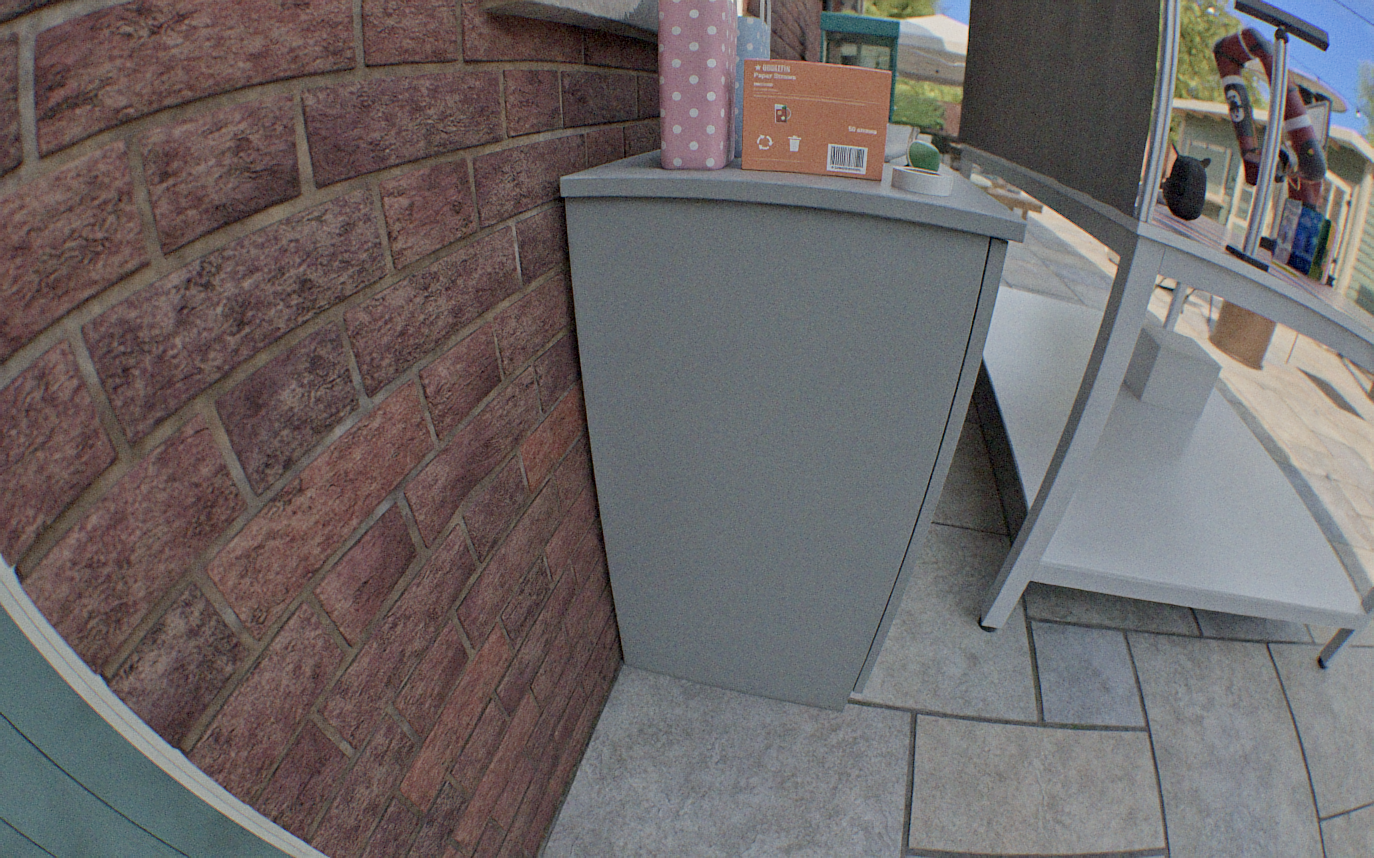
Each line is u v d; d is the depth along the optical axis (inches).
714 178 18.55
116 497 6.39
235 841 15.76
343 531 13.13
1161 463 46.59
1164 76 16.33
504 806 24.17
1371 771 19.84
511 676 24.02
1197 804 26.25
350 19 8.67
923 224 17.83
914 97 552.80
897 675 39.73
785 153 20.01
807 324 21.48
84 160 4.07
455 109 13.66
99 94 3.75
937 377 21.21
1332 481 59.00
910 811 31.00
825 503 26.56
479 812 21.67
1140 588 34.94
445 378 16.69
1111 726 33.82
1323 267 29.73
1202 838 23.86
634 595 34.93
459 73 13.22
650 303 22.71
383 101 10.89
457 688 19.70
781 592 31.16
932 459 23.50
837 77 17.79
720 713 37.59
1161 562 35.42
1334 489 57.03
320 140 9.51
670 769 34.04
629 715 37.34
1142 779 29.39
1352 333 17.66
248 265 8.73
